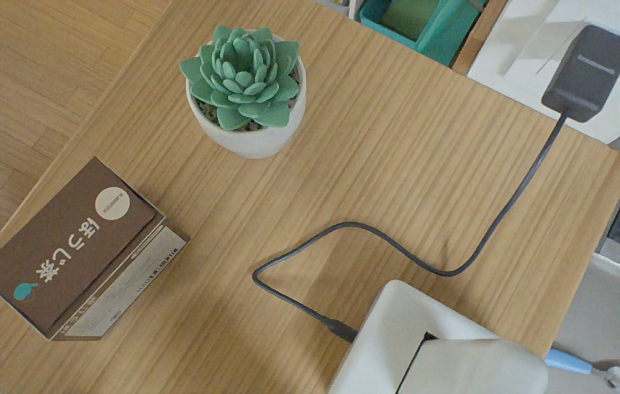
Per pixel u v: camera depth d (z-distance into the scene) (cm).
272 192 41.6
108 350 38.7
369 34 45.0
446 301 39.5
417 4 164.1
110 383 38.2
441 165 42.1
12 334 39.1
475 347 23.4
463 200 41.4
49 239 33.0
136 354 38.7
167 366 38.5
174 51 44.6
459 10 57.4
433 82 43.9
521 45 37.8
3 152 157.0
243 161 42.2
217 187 41.7
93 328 36.2
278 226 40.9
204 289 39.8
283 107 35.6
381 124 43.0
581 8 31.6
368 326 35.0
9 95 161.4
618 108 38.5
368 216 41.1
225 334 39.0
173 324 39.2
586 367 58.8
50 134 158.4
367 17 163.1
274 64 34.5
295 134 42.8
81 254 32.8
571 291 39.7
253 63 34.4
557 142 42.6
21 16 167.9
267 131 35.9
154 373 38.3
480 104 43.4
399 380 33.9
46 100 161.0
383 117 43.1
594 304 62.1
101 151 42.5
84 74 163.1
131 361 38.5
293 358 38.6
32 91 161.7
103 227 33.2
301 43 44.8
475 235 40.7
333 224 41.0
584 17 32.0
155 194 41.6
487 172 42.0
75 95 161.4
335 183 41.8
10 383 38.2
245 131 36.0
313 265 40.2
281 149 41.8
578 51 31.3
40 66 163.8
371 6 161.1
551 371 60.3
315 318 39.2
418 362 32.6
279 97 35.5
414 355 34.9
